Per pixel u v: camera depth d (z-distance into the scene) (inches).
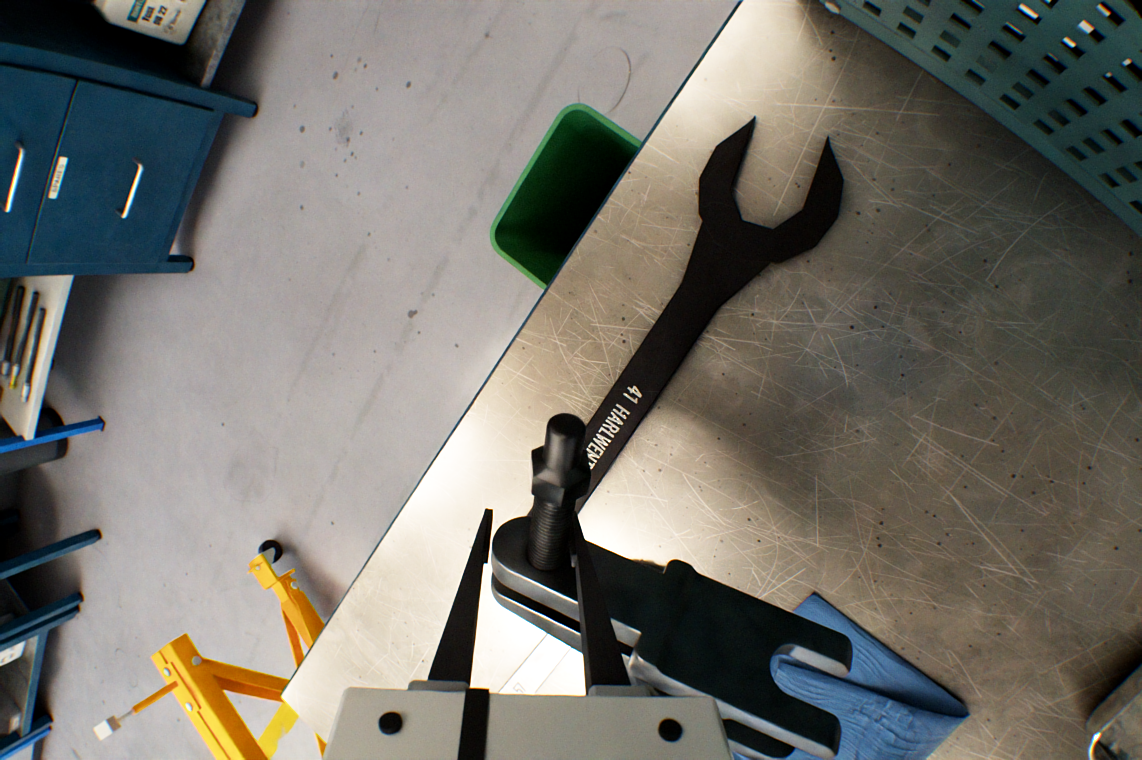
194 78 54.76
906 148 12.39
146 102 50.22
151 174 55.62
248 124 62.17
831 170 12.77
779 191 13.53
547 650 17.85
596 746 5.87
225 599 77.76
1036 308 11.99
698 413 15.17
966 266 12.38
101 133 48.67
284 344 65.63
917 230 12.62
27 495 93.91
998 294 12.24
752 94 13.34
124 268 60.78
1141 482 11.68
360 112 56.90
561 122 34.77
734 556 15.50
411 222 57.05
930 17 9.83
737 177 13.81
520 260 37.90
